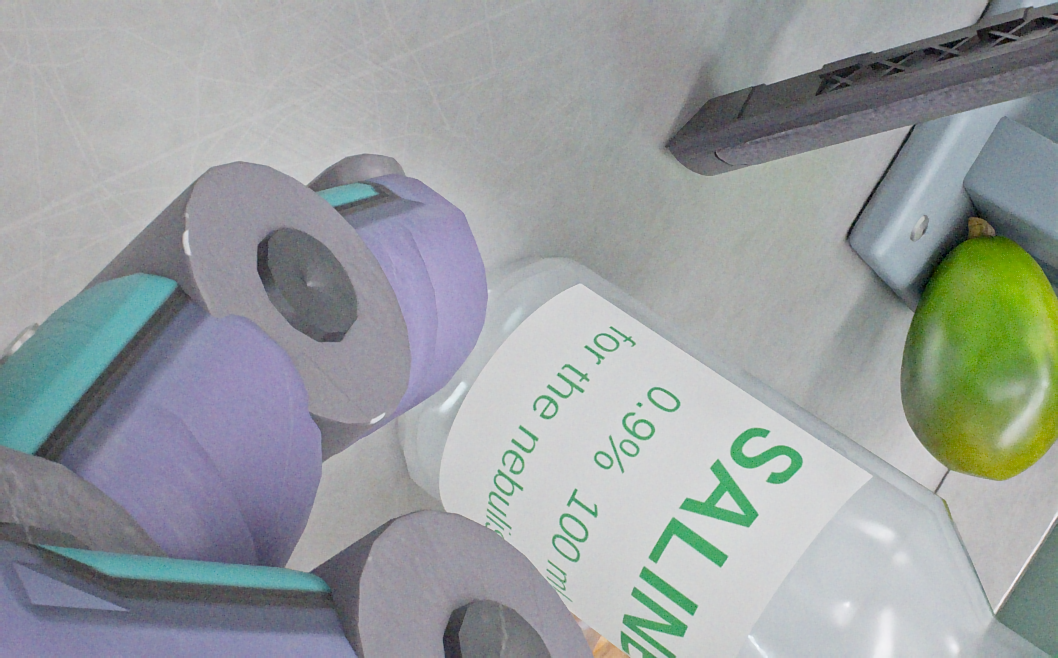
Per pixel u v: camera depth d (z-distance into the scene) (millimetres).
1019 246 367
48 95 120
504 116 189
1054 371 348
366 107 163
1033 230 352
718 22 226
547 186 209
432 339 59
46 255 131
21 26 112
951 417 350
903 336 438
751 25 236
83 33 120
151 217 142
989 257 361
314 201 53
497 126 189
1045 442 354
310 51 149
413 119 173
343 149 164
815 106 213
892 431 499
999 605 627
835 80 218
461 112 180
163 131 136
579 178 216
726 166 235
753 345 325
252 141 149
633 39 207
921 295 383
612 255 240
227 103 143
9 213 123
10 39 112
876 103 208
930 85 202
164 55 131
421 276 58
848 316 376
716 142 227
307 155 159
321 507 203
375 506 217
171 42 131
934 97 204
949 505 643
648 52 212
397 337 53
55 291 134
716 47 230
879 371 436
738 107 229
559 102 199
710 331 297
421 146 177
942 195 347
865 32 279
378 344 52
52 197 127
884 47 293
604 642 297
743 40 237
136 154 135
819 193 307
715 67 234
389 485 218
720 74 237
